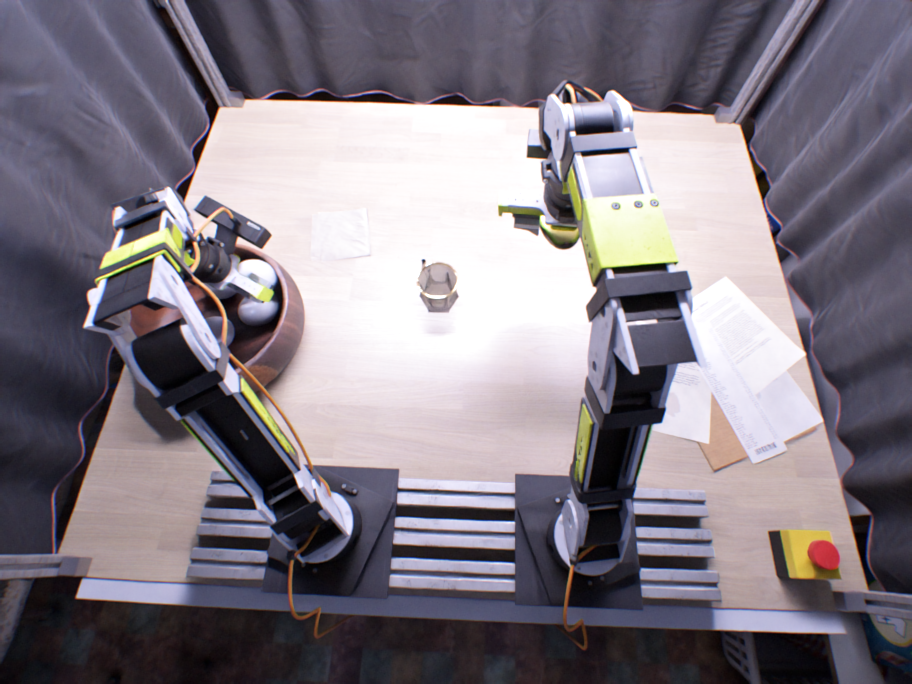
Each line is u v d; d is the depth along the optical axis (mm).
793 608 711
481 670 1341
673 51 1018
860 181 796
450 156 1091
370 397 849
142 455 804
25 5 671
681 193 1049
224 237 727
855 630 939
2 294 666
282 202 1033
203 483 785
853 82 825
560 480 745
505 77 1111
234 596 718
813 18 926
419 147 1103
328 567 678
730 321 912
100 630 1375
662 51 1025
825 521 764
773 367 871
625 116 461
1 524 665
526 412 839
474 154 1094
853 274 813
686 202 1038
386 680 1330
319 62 1106
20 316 693
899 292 713
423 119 1141
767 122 1044
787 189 965
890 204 718
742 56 1051
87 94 769
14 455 683
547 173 543
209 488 743
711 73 1075
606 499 541
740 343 891
